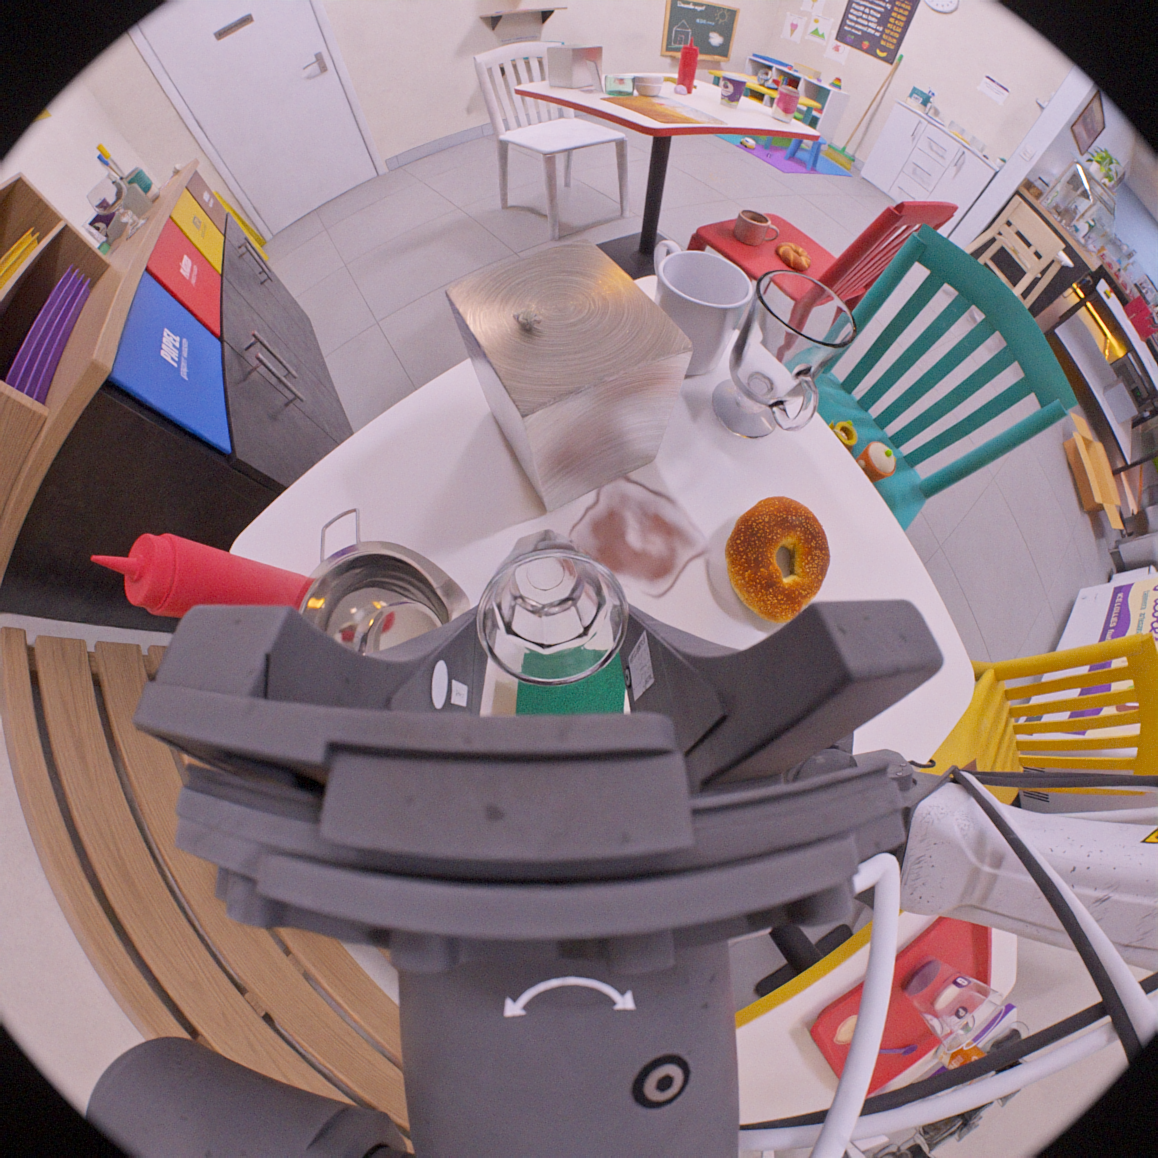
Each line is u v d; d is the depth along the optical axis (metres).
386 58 0.674
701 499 0.321
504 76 1.109
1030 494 1.110
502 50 0.539
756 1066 0.222
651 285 0.361
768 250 0.760
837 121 1.287
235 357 0.467
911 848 0.128
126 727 0.308
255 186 1.025
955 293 1.322
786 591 0.284
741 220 0.698
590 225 1.305
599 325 0.185
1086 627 0.809
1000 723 0.568
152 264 0.231
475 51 0.846
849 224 1.377
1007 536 1.077
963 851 0.101
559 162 1.435
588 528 0.317
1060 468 1.141
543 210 1.333
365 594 0.293
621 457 0.284
